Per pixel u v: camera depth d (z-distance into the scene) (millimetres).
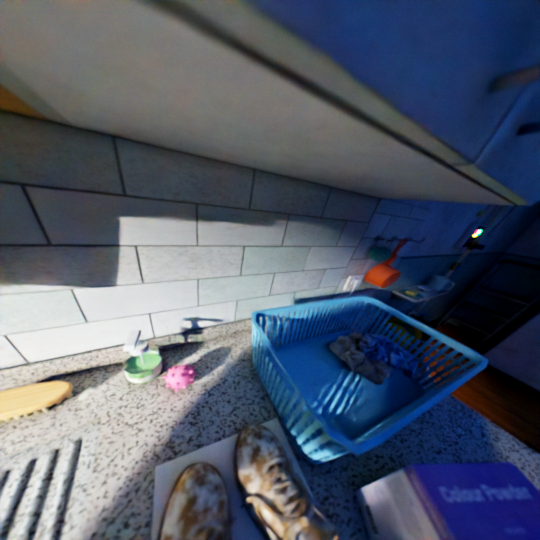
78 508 249
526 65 130
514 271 1803
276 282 552
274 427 352
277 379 341
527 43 120
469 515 177
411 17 81
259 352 409
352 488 290
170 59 86
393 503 222
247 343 553
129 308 388
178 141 229
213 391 404
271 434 318
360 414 395
